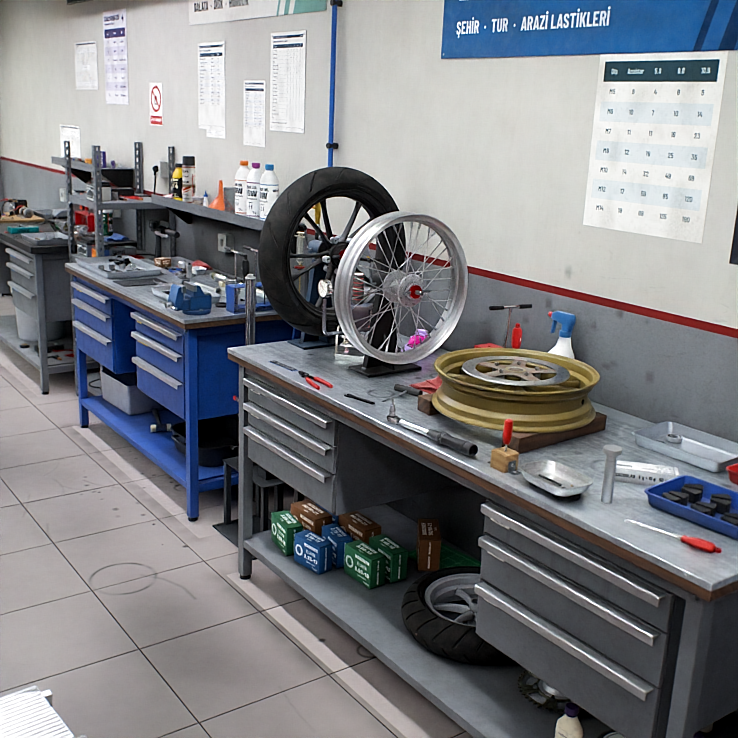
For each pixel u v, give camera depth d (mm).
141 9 5234
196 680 2896
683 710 1886
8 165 7832
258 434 3226
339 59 3734
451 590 3028
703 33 2399
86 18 5941
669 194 2547
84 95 6146
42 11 6622
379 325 3073
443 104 3258
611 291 2755
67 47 6295
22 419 5162
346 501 2941
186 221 5038
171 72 5019
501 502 2267
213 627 3193
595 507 2080
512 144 3010
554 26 2801
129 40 5426
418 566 3279
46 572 3514
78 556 3647
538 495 2132
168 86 5073
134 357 4237
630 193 2653
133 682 2872
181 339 3821
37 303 5453
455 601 3095
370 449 2946
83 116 6212
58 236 5692
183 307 3785
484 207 3154
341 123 3779
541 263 2972
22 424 5084
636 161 2622
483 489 2315
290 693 2851
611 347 2782
